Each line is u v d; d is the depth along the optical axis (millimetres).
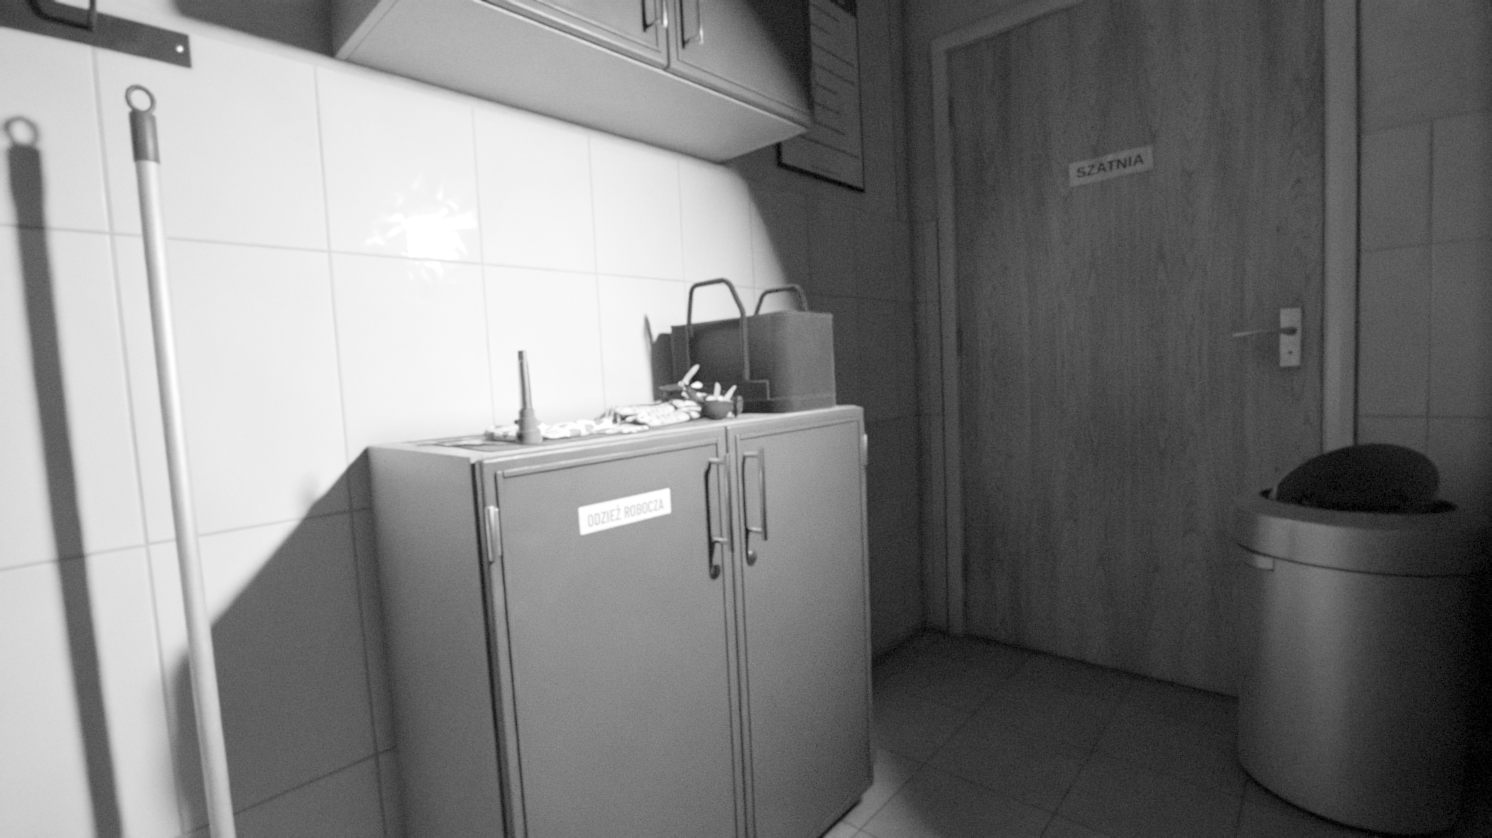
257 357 918
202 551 875
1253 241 1681
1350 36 1507
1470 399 1432
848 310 2028
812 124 1389
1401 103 1469
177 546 757
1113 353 1930
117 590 812
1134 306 1882
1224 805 1375
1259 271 1678
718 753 1069
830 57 1938
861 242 2079
